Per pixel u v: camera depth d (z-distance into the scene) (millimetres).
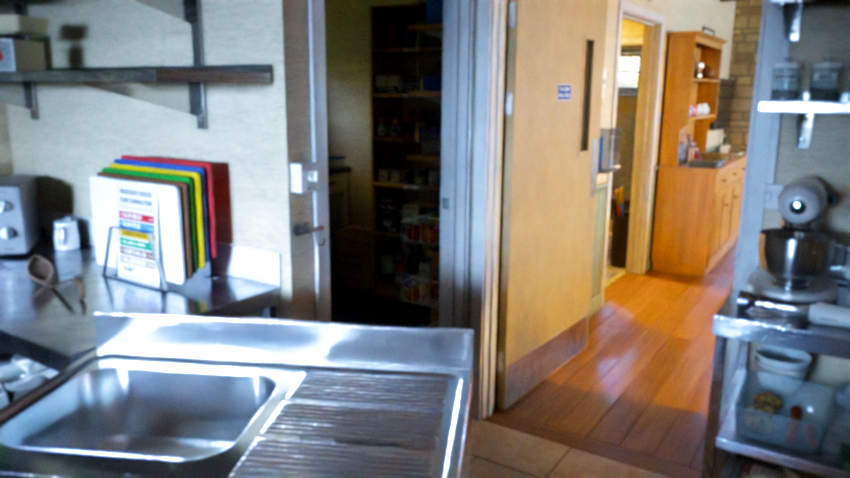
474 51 2831
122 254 2156
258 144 2054
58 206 2740
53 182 2730
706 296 5068
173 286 2090
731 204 6263
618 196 5766
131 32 2297
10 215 2391
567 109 3362
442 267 3070
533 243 3242
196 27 2098
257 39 1983
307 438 1202
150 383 1502
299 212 2071
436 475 1090
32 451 1152
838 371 2295
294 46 1970
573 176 3528
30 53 2235
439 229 3245
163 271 2069
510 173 2986
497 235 3038
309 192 2099
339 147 5396
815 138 2218
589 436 2994
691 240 5575
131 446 1524
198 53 2113
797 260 1929
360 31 5094
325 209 2151
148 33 2249
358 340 1505
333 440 1196
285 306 2109
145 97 2003
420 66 4857
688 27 6030
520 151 3016
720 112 7454
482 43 2798
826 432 1983
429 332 1480
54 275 2201
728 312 1887
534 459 2803
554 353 3619
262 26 1964
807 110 2001
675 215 5611
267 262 2108
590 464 2770
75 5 2446
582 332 3915
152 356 1546
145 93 2001
